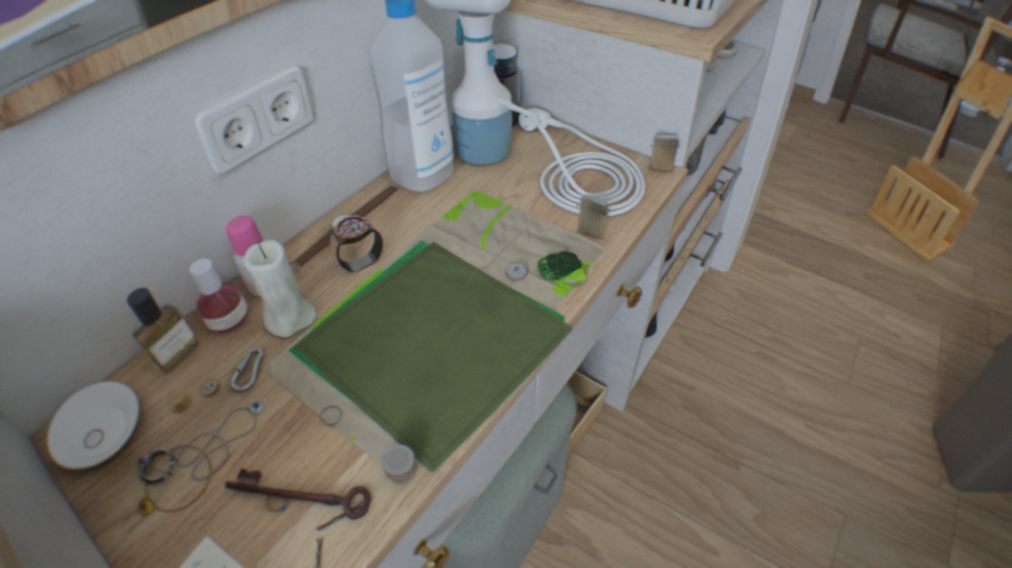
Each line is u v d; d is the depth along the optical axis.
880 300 1.622
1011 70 3.018
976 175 1.632
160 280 0.614
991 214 1.928
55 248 0.493
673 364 1.484
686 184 1.190
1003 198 2.005
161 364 0.578
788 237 1.857
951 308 1.579
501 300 0.671
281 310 0.611
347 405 0.565
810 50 2.495
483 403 0.565
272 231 0.738
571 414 0.940
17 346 0.486
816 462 1.240
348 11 0.701
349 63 0.739
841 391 1.386
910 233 1.799
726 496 1.195
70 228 0.500
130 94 0.507
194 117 0.579
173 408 0.556
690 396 1.405
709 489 1.211
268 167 0.693
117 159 0.520
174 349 0.589
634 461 1.276
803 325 1.564
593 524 1.165
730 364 1.475
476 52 0.784
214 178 0.630
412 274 0.706
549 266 0.708
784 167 2.173
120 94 0.498
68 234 0.500
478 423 0.549
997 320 1.529
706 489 1.212
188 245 0.632
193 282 0.656
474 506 0.800
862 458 1.235
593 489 1.227
